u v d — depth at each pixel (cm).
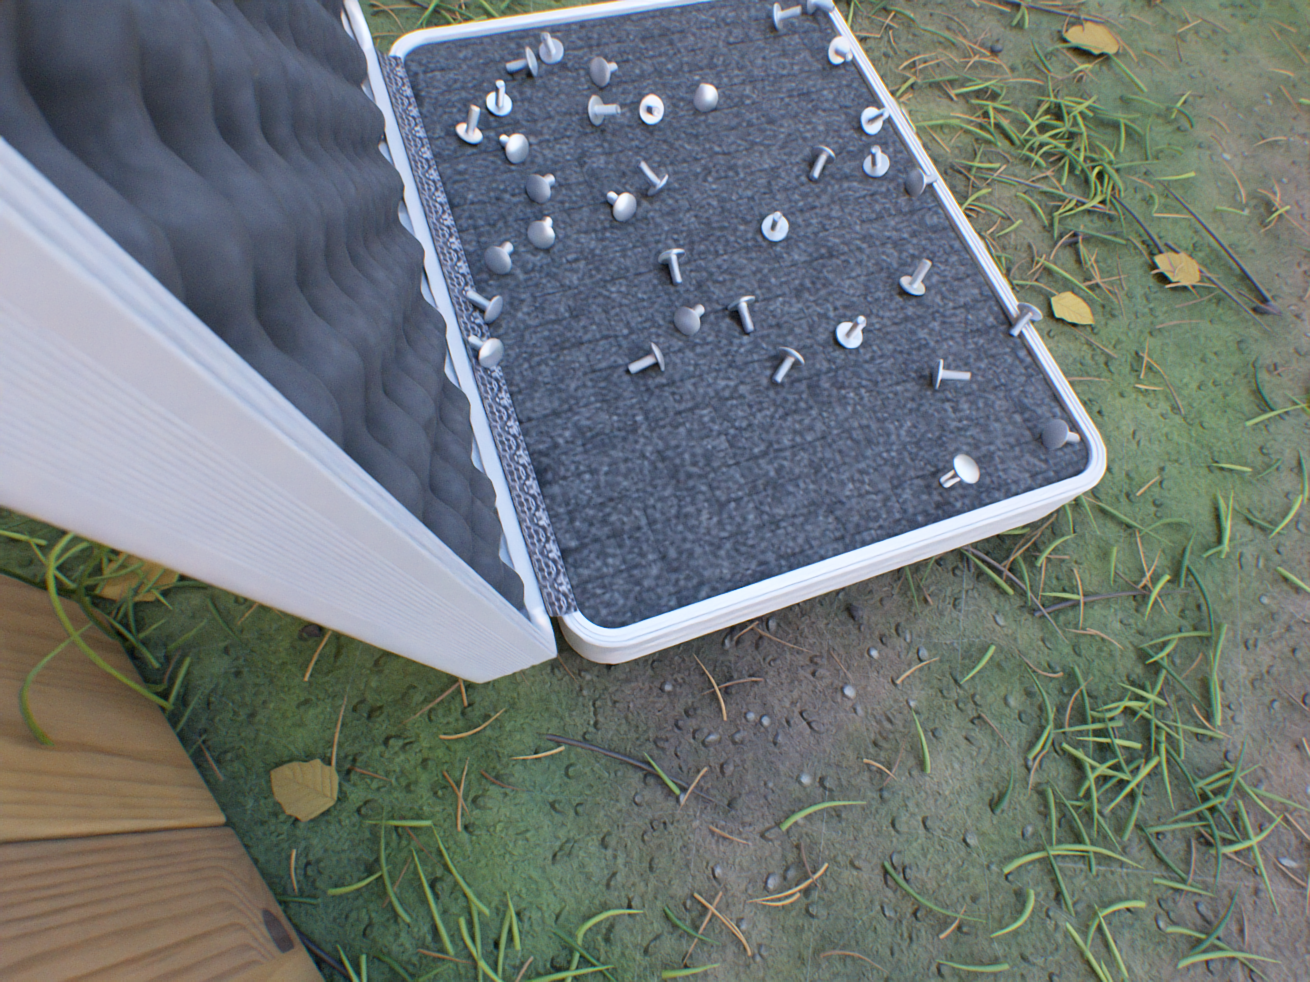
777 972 34.3
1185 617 43.1
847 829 37.0
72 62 10.1
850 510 37.6
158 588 37.7
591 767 36.7
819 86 49.1
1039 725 39.9
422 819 35.3
